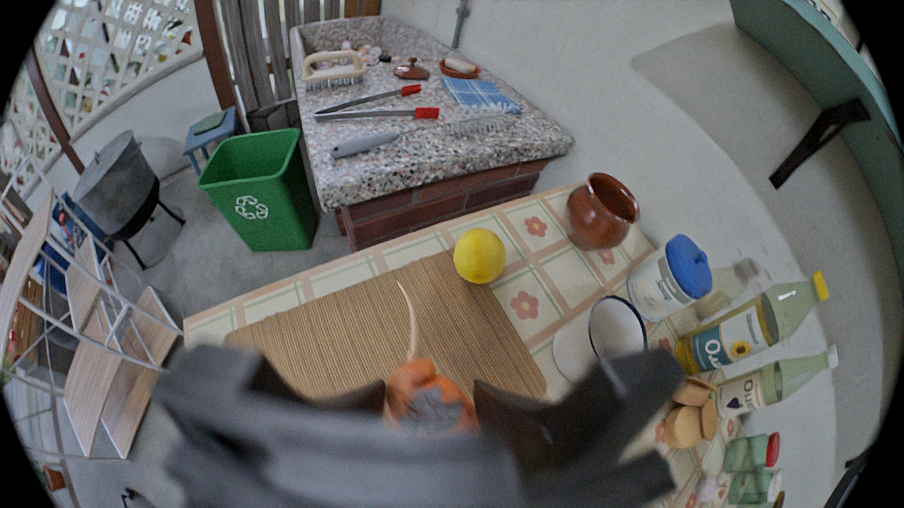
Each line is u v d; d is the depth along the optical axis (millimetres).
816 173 102
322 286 289
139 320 662
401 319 282
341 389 232
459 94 533
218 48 846
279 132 840
